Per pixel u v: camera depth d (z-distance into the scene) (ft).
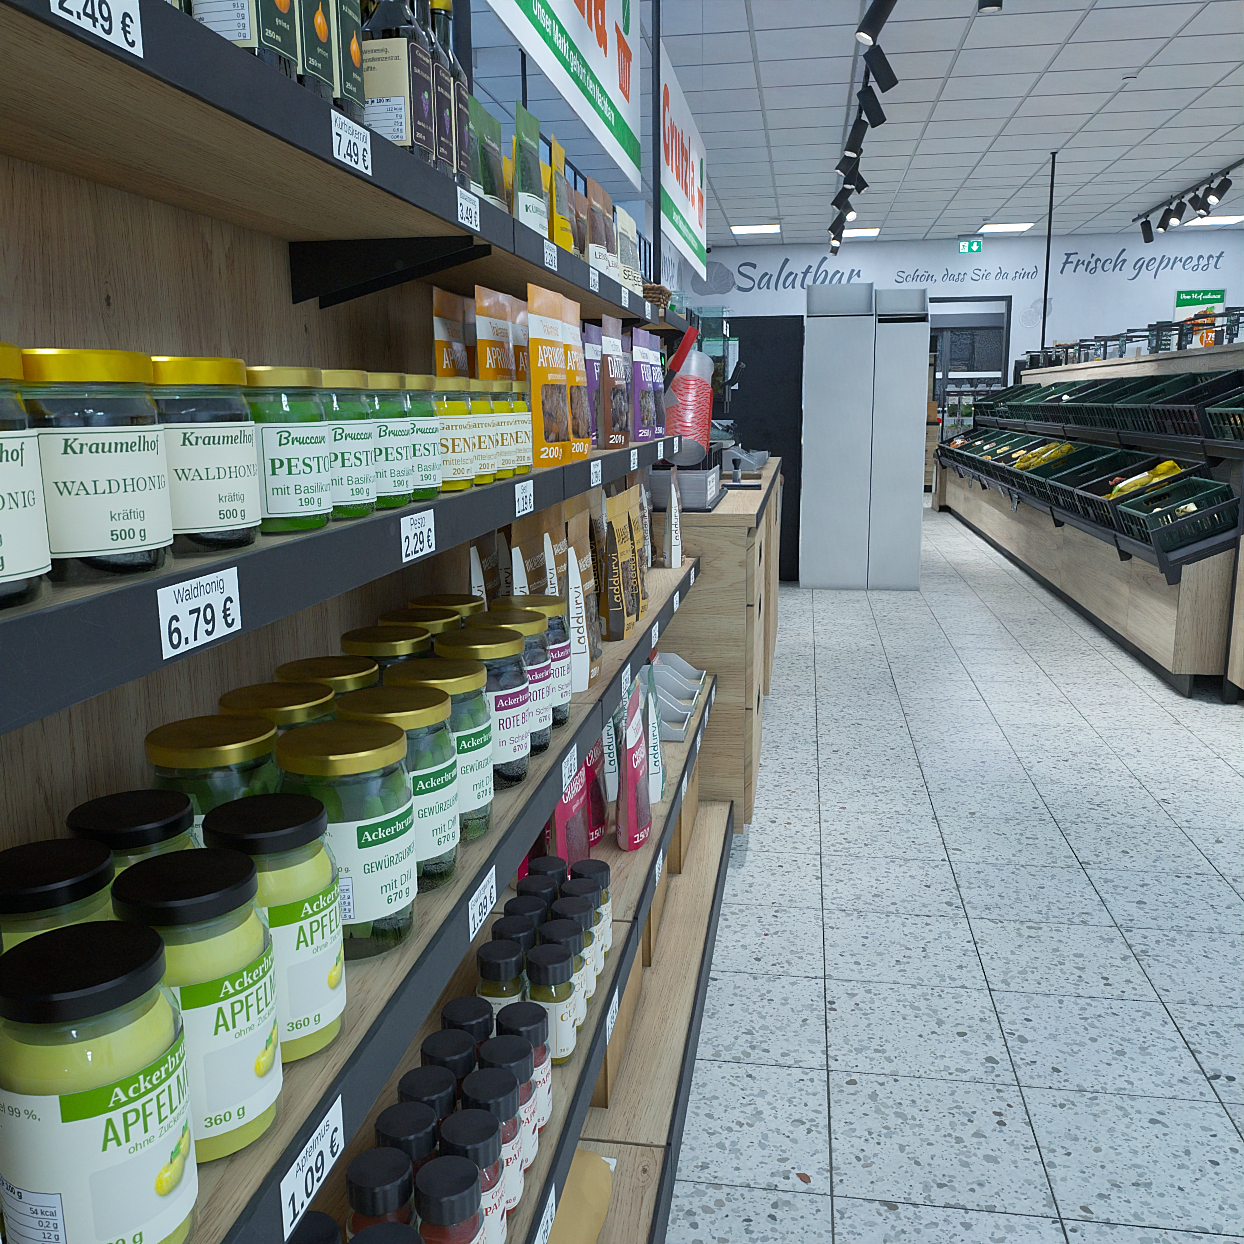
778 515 15.535
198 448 1.834
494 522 3.247
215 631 1.711
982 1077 5.959
